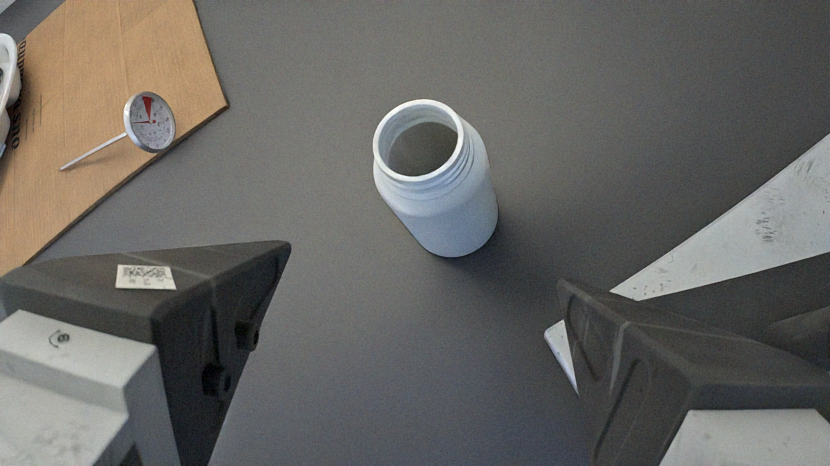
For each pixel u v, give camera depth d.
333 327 0.248
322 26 0.321
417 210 0.182
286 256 0.106
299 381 0.243
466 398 0.220
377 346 0.239
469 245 0.228
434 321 0.236
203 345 0.065
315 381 0.241
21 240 0.336
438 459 0.214
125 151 0.329
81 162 0.341
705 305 0.182
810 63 0.226
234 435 0.241
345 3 0.324
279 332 0.254
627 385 0.069
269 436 0.237
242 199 0.289
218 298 0.067
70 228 0.326
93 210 0.325
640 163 0.235
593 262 0.226
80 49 0.402
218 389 0.065
